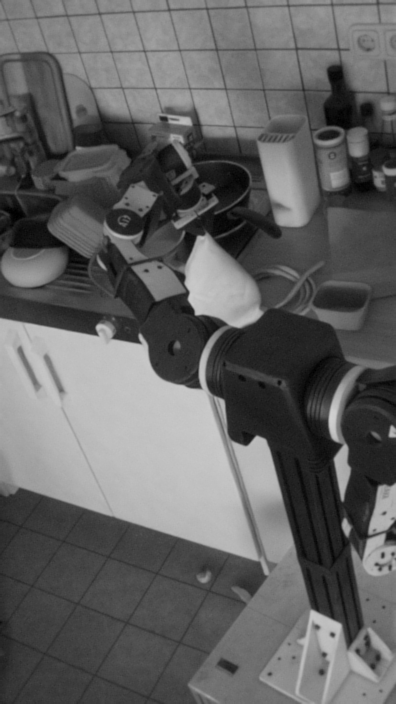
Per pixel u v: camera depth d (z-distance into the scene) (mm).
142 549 2457
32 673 2234
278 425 1083
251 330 1100
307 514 1252
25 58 2238
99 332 1794
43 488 2532
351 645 1493
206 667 1615
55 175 2217
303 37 1840
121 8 2008
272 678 1557
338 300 1625
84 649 2254
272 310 1119
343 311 1536
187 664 2154
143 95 2162
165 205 1373
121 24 2040
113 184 2033
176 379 1165
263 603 1691
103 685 2162
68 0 2063
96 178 2026
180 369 1162
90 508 2472
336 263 1731
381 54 1768
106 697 2135
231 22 1897
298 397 1040
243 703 1544
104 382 1978
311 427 1062
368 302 1540
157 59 2063
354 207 1870
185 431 1956
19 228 1953
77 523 2585
